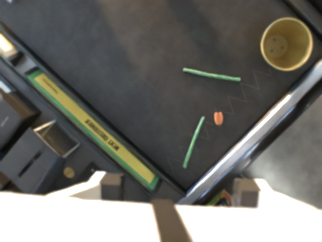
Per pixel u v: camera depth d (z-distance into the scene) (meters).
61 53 0.635
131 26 0.614
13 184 0.620
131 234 0.074
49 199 0.091
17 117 0.581
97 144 0.662
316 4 0.561
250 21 0.595
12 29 0.631
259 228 0.077
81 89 0.649
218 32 0.604
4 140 0.594
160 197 0.679
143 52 0.623
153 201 0.091
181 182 0.679
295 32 0.560
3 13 0.625
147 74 0.633
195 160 0.666
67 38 0.628
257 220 0.081
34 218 0.079
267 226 0.078
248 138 0.628
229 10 0.593
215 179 0.652
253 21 0.595
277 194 0.117
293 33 0.567
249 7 0.589
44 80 0.621
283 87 0.618
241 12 0.592
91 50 0.630
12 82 0.657
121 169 0.662
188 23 0.605
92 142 0.658
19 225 0.075
